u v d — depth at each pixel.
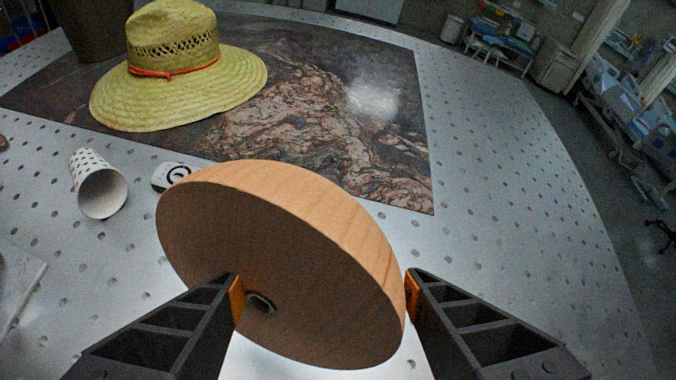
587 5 2.984
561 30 3.408
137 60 0.425
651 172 3.264
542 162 0.625
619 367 0.300
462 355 0.063
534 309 0.355
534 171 0.587
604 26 2.789
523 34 3.576
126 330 0.064
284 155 0.449
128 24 0.391
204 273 0.122
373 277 0.082
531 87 3.687
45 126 0.384
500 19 3.600
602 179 2.468
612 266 0.445
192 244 0.111
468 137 0.604
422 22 3.948
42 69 0.491
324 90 0.595
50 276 0.243
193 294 0.092
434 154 0.534
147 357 0.069
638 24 2.862
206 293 0.097
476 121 0.663
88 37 0.481
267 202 0.079
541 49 3.668
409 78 0.724
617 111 2.703
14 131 0.358
